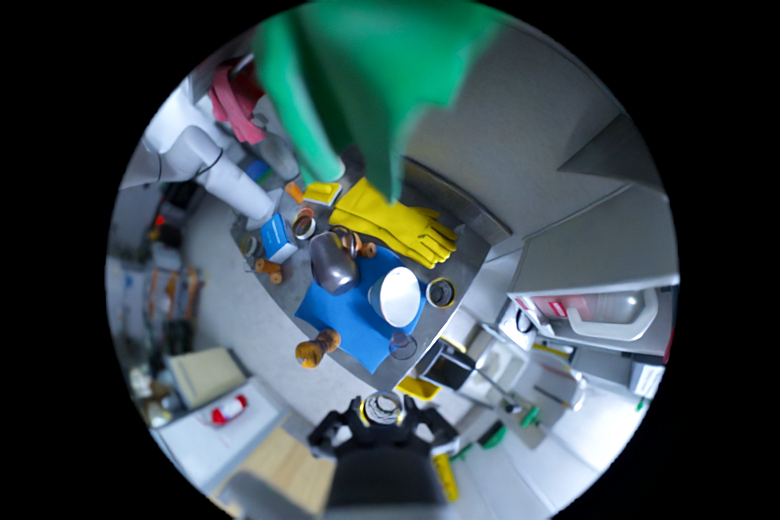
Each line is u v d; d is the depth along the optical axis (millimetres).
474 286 666
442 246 328
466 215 314
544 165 107
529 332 342
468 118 127
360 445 73
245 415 578
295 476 361
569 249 113
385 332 311
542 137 77
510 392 795
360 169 365
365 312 316
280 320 1173
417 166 277
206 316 1135
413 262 331
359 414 136
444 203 331
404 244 325
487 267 459
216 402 432
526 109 62
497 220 263
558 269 124
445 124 159
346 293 320
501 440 519
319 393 1087
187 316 923
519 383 831
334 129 78
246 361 1093
